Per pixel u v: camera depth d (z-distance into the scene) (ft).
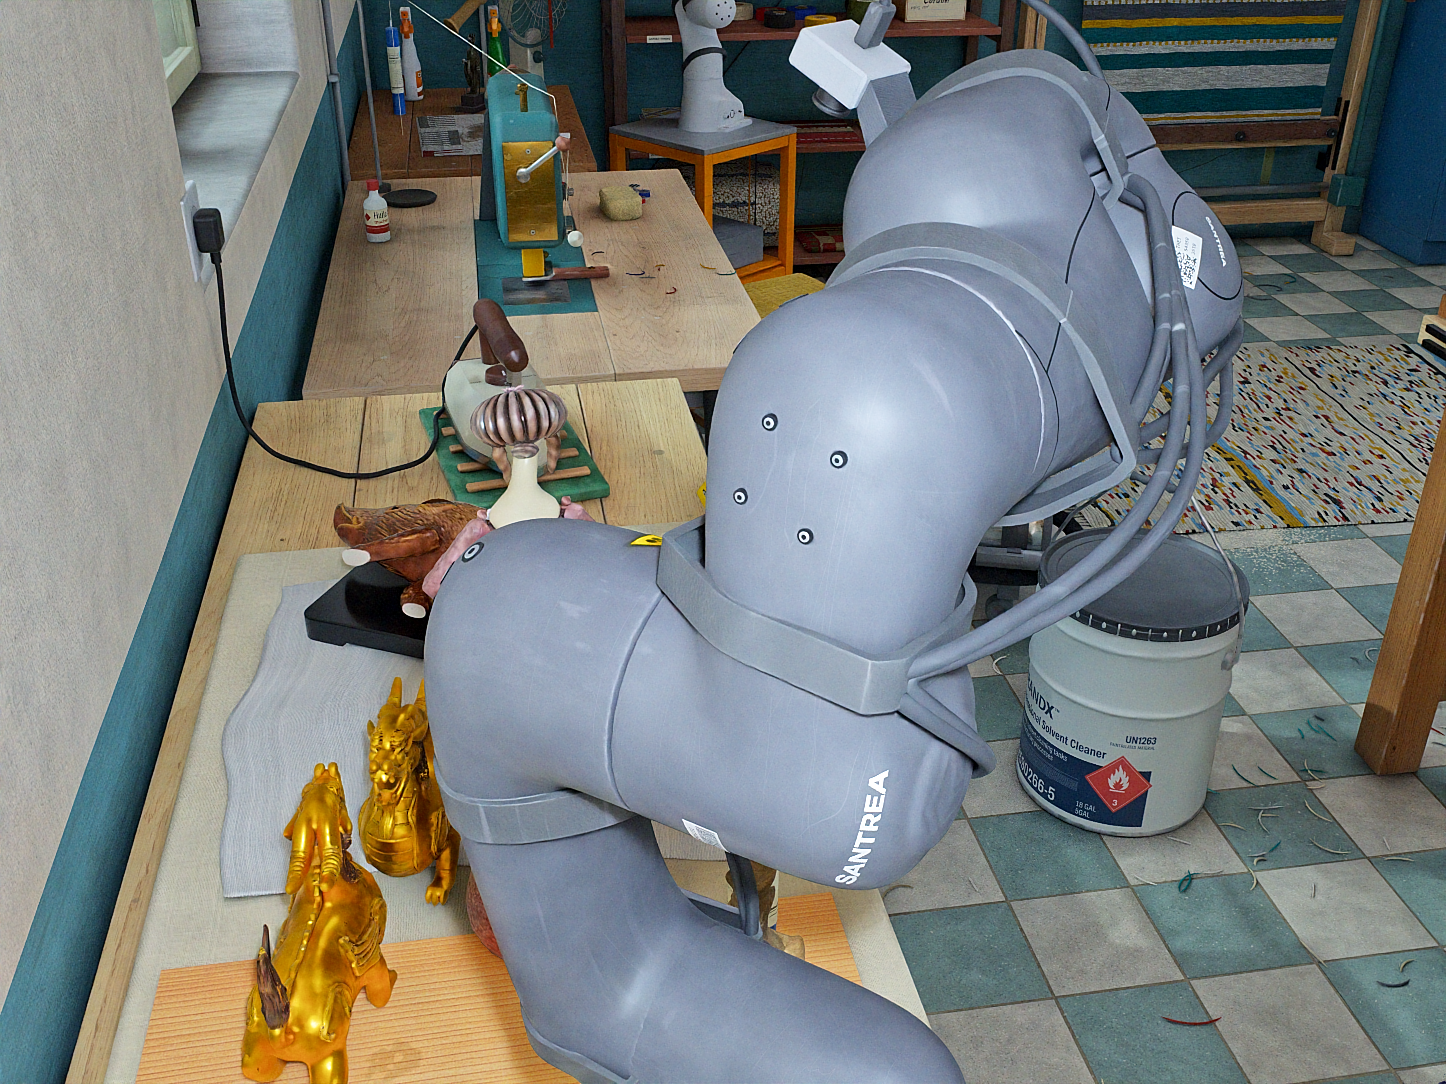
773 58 15.431
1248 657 9.320
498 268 8.273
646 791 1.303
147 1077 2.757
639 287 7.998
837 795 1.197
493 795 1.488
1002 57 1.611
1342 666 9.230
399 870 3.127
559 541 1.393
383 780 2.929
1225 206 16.622
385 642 4.029
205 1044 2.828
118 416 3.701
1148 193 1.591
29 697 2.854
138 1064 2.797
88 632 3.287
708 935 1.826
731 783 1.239
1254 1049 6.491
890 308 1.148
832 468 1.116
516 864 1.576
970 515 1.153
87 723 3.227
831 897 3.204
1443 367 13.700
